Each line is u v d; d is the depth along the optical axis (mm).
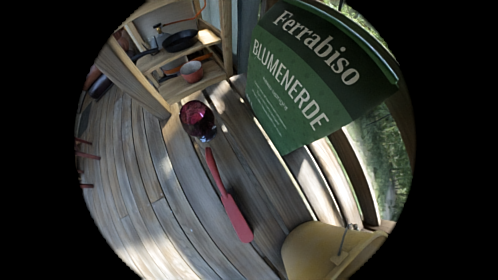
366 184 270
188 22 550
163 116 340
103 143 587
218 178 251
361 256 118
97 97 676
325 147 367
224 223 278
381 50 92
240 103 392
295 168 339
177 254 440
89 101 705
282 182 324
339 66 96
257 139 358
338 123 120
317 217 295
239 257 245
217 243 256
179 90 635
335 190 322
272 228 281
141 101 232
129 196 511
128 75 151
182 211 539
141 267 334
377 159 1273
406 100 89
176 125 353
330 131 136
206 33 463
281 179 326
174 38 421
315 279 84
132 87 181
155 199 538
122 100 726
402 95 94
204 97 392
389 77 56
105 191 476
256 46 191
